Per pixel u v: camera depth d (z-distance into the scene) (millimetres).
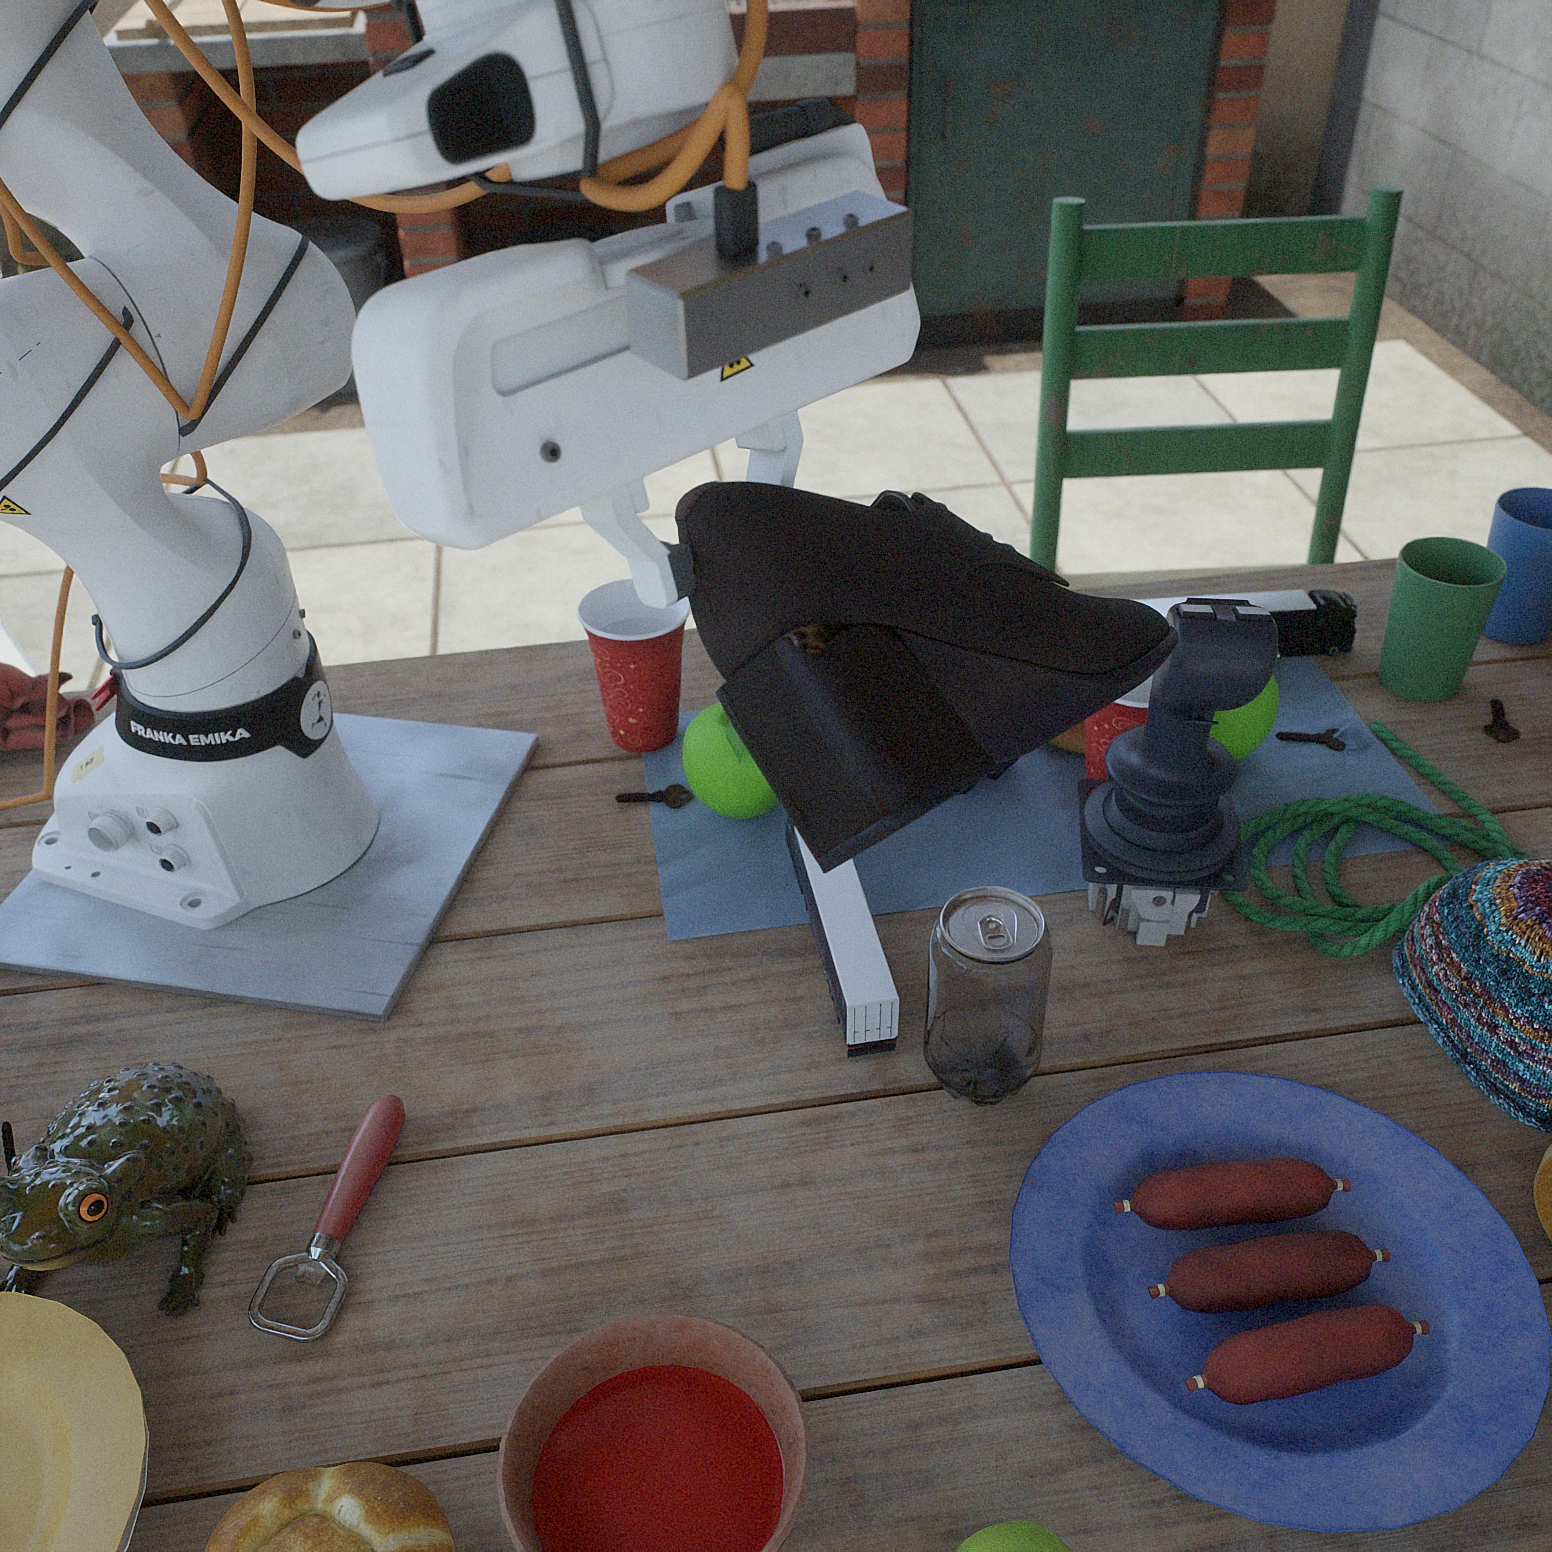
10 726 1091
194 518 844
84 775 943
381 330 425
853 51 3085
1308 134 4066
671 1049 862
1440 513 2910
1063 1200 755
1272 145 4069
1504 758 1062
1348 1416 674
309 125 420
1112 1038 861
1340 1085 830
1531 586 1140
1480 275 3442
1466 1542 633
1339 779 1045
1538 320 3254
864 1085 837
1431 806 1020
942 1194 778
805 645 482
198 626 845
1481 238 3423
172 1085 770
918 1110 822
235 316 785
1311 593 1161
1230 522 2898
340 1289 735
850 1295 732
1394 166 3741
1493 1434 652
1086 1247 737
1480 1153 791
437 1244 761
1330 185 4058
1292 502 2958
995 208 3433
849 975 842
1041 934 760
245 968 909
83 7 749
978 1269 742
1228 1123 793
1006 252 3500
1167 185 3463
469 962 922
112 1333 725
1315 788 1038
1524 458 3089
